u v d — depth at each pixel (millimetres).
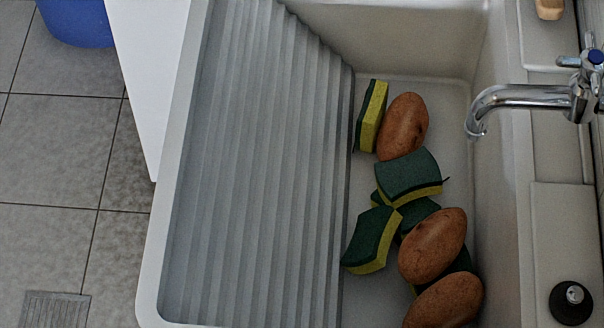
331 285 1258
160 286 1004
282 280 1175
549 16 1150
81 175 2119
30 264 2000
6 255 2013
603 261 1001
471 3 1330
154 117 1860
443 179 1366
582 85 817
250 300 1116
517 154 1074
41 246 2023
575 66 803
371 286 1278
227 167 1166
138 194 2088
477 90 1381
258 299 1137
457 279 1189
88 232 2039
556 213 1026
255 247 1154
